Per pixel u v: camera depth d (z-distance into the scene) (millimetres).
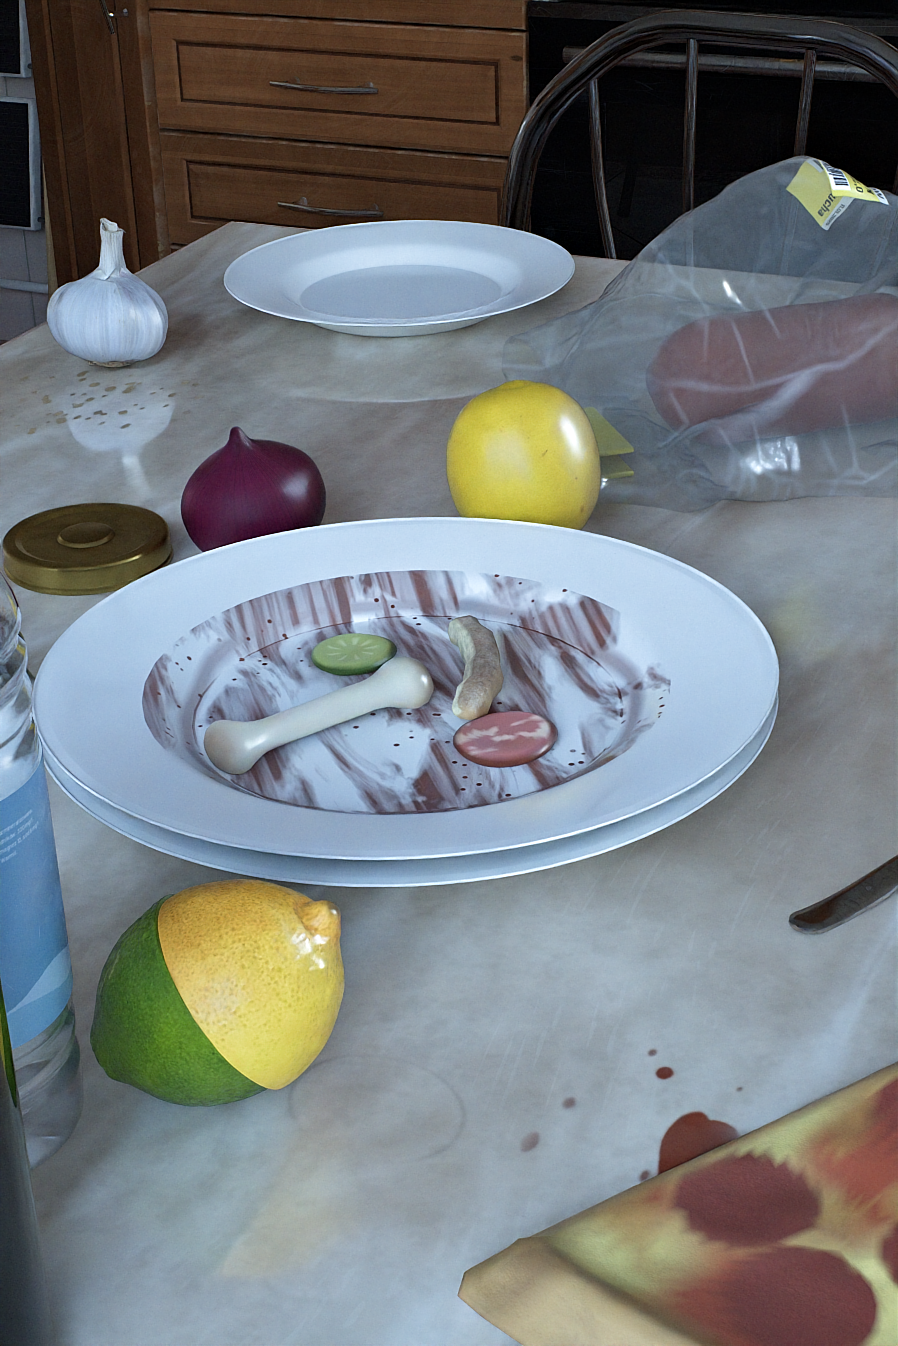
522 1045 599
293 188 2638
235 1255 528
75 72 2854
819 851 682
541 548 821
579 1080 584
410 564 820
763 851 683
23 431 1031
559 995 619
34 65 2974
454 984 625
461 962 635
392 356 1111
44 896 532
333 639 785
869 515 913
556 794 664
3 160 3419
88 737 699
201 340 1142
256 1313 511
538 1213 538
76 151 2925
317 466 981
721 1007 611
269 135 2620
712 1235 518
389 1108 576
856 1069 585
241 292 1150
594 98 1495
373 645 779
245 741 703
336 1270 523
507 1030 605
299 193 2638
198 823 646
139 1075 559
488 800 686
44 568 864
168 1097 562
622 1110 573
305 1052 560
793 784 719
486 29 2454
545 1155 558
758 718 691
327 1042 603
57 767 696
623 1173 551
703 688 720
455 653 778
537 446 845
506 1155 558
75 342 1089
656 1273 507
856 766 728
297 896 567
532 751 706
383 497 947
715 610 765
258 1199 546
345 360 1107
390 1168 555
